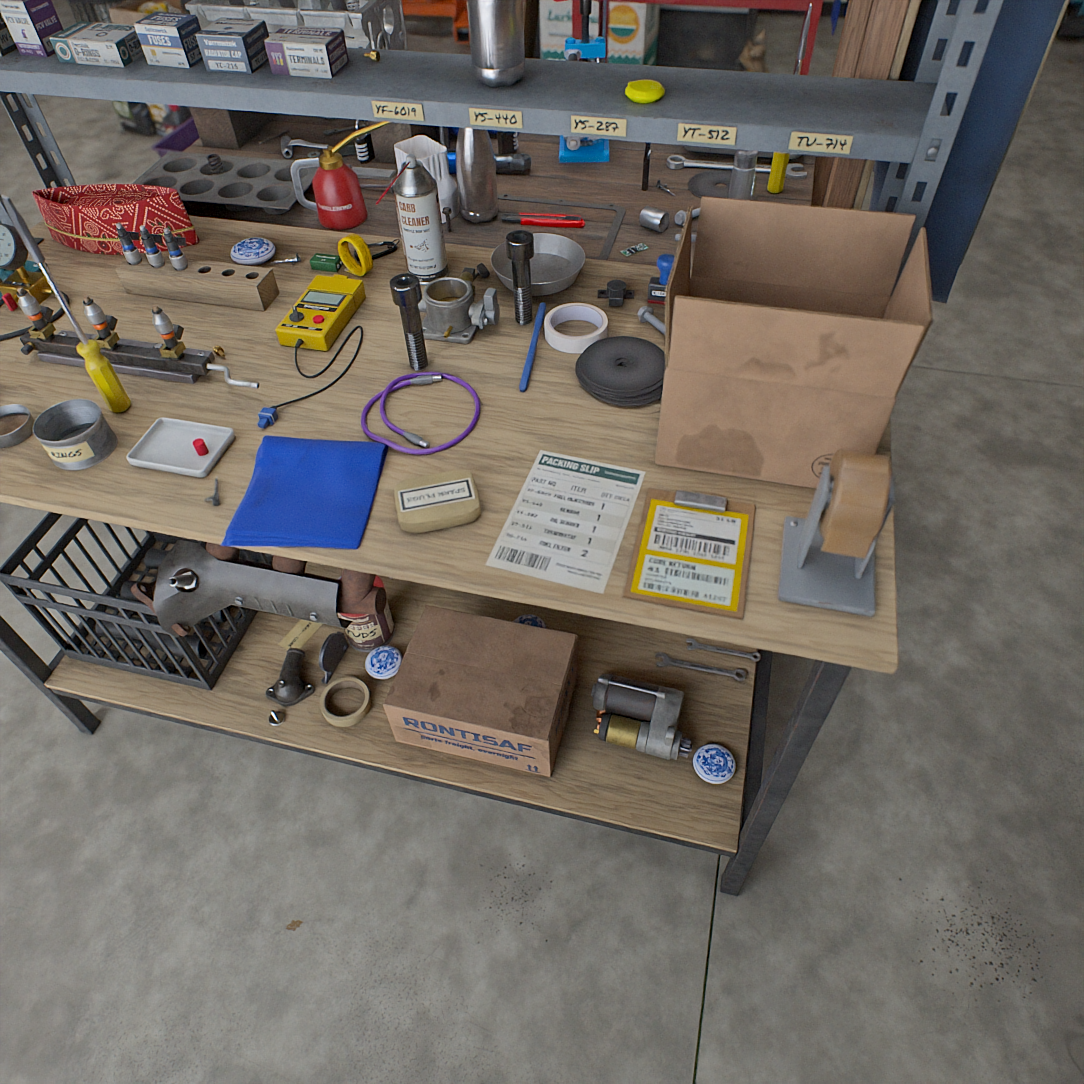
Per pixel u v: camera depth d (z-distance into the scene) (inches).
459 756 58.15
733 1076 52.29
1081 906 58.28
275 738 59.55
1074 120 142.13
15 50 47.83
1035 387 95.72
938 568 78.65
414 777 58.32
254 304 49.75
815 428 35.94
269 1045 54.27
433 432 42.18
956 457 88.51
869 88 40.20
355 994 56.10
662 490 38.70
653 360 44.45
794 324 31.97
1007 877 59.75
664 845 62.09
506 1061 53.24
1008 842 61.40
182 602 46.03
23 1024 55.56
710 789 55.94
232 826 64.17
